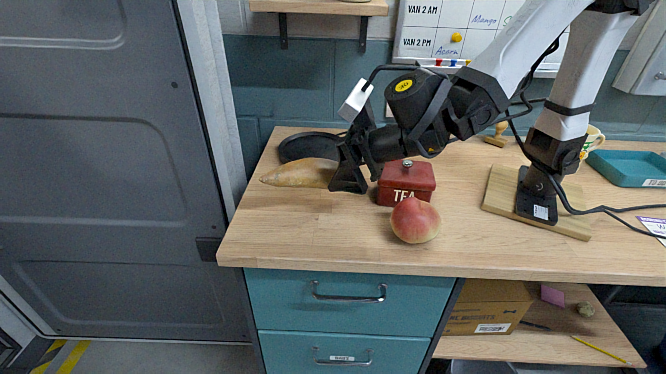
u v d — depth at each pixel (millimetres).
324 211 606
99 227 854
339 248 527
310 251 520
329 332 699
